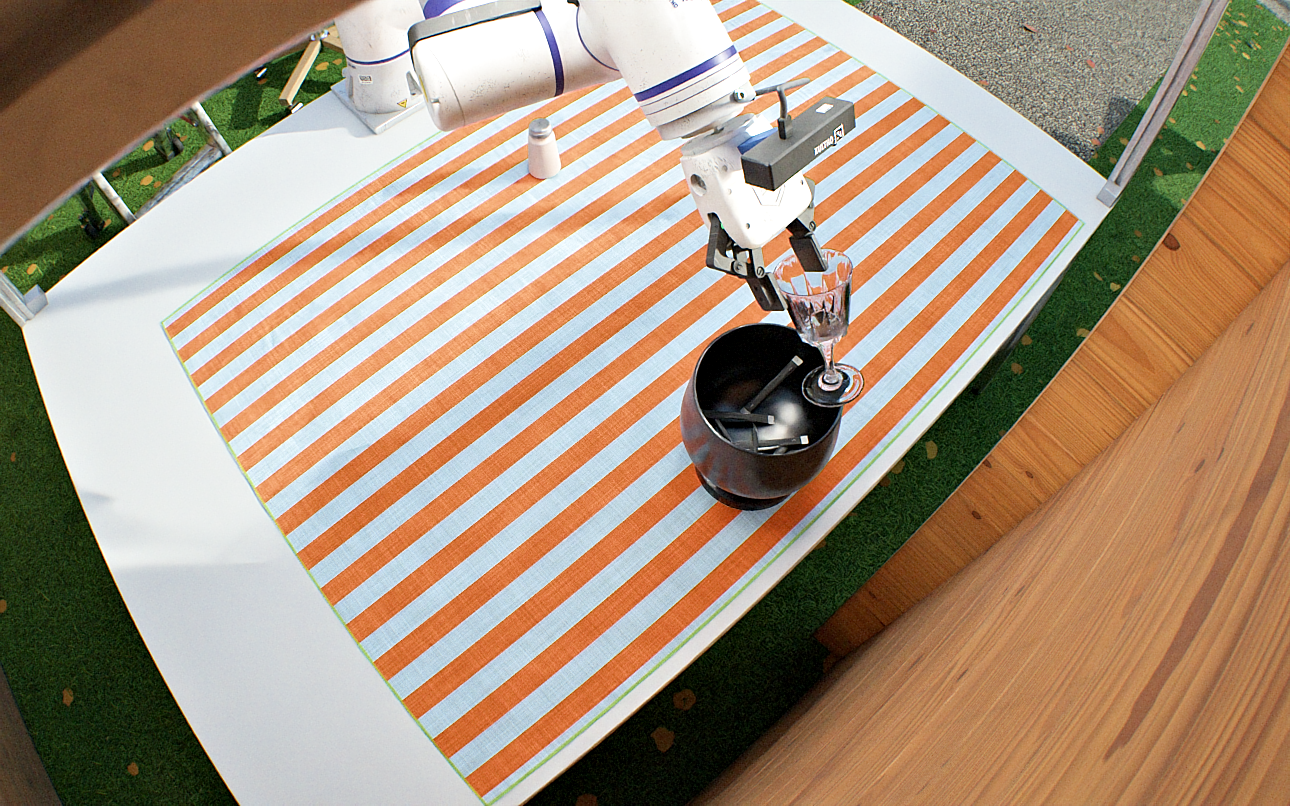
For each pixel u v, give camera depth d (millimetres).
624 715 920
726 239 685
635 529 1038
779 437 1028
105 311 1241
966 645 584
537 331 1191
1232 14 3351
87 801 1515
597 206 1311
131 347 1200
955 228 1286
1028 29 2999
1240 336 434
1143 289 554
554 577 1008
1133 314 578
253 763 878
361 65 1347
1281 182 387
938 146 1388
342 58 2888
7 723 1526
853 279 1232
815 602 1826
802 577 1858
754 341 988
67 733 1619
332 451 1099
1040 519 755
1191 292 511
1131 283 562
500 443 1102
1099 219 1309
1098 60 2919
